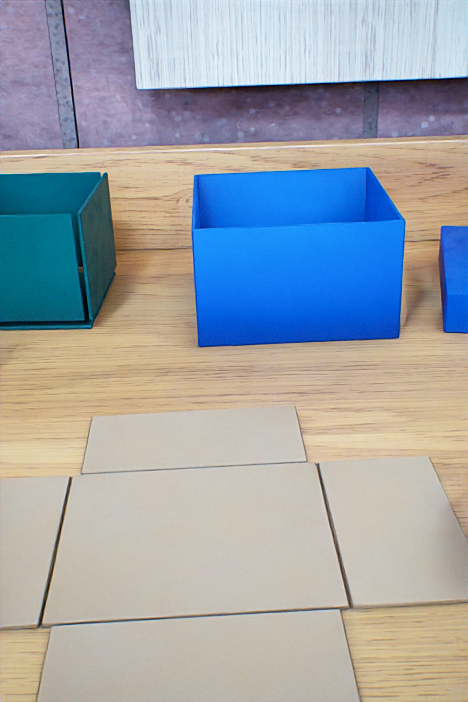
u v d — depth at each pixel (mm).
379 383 550
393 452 479
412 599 372
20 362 595
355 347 597
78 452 490
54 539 417
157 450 484
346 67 720
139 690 333
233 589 381
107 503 441
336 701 325
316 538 410
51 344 619
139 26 708
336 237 573
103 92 771
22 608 375
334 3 699
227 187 696
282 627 360
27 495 450
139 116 780
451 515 422
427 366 568
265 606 371
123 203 771
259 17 704
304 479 454
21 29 748
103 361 592
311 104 773
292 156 751
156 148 756
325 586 381
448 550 399
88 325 639
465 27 706
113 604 375
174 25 707
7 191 709
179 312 661
